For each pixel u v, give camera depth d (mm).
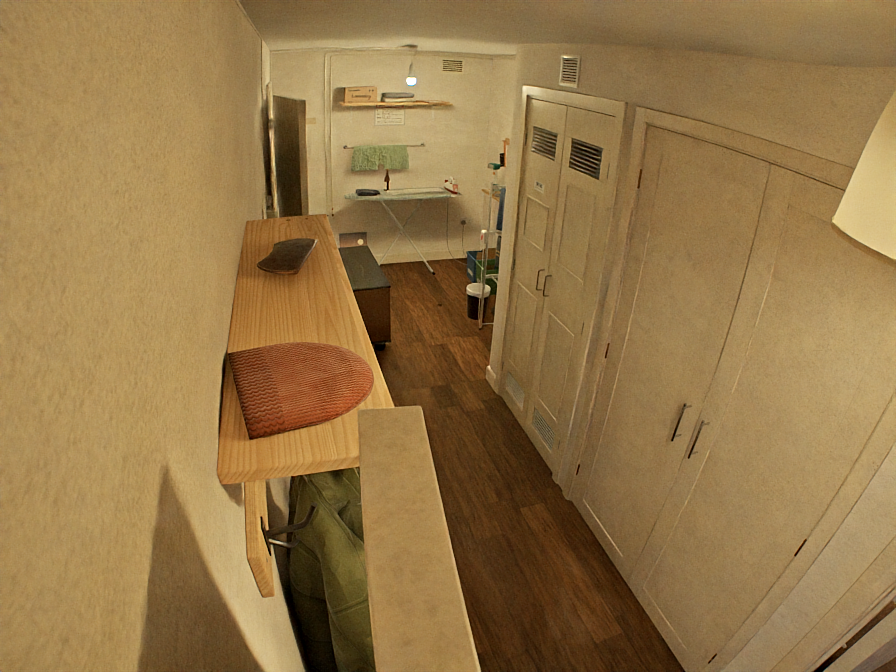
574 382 2633
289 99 2603
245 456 494
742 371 1563
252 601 508
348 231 5502
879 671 1775
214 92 650
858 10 544
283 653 631
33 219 148
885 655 1459
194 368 441
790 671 1288
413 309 4833
